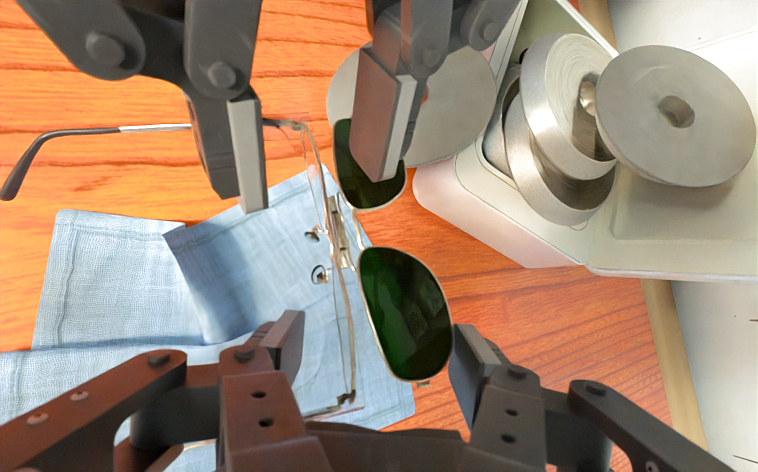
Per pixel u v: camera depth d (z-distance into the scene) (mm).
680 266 240
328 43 261
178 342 197
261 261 221
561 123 243
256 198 107
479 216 259
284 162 236
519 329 307
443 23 97
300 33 252
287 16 250
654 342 394
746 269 217
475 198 238
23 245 175
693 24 381
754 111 258
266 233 225
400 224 269
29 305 174
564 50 254
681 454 74
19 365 162
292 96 244
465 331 134
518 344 305
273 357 107
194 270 188
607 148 262
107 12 62
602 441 92
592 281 356
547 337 321
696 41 381
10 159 177
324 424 76
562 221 266
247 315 213
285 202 229
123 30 65
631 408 90
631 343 371
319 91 253
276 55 243
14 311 171
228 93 82
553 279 333
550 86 242
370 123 123
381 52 109
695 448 76
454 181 235
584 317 345
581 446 93
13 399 162
